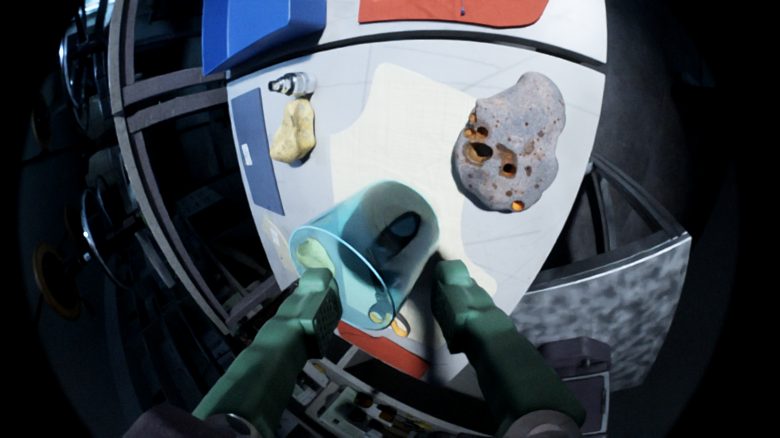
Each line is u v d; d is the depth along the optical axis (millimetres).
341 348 1751
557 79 113
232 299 1412
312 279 98
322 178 307
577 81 103
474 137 150
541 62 113
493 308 72
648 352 157
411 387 1441
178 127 3311
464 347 70
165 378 951
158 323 1319
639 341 176
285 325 71
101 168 687
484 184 163
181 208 2410
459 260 102
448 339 76
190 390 1050
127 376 666
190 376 994
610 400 411
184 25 1532
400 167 232
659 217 164
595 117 107
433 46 153
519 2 91
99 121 556
